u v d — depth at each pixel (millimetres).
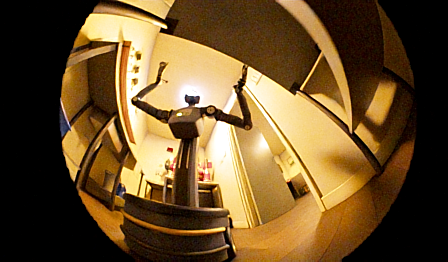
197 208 205
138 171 840
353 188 185
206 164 1889
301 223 284
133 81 1137
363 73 70
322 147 473
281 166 4272
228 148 1648
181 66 1759
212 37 422
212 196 1534
